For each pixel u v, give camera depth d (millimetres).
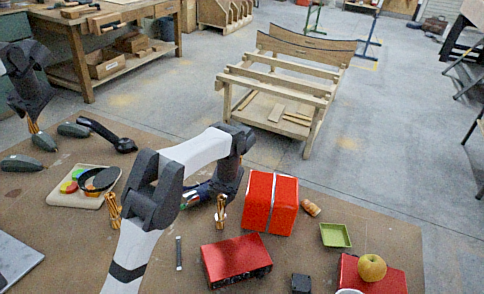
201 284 807
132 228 545
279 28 3312
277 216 900
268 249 914
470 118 3513
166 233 926
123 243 551
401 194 2355
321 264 889
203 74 3809
